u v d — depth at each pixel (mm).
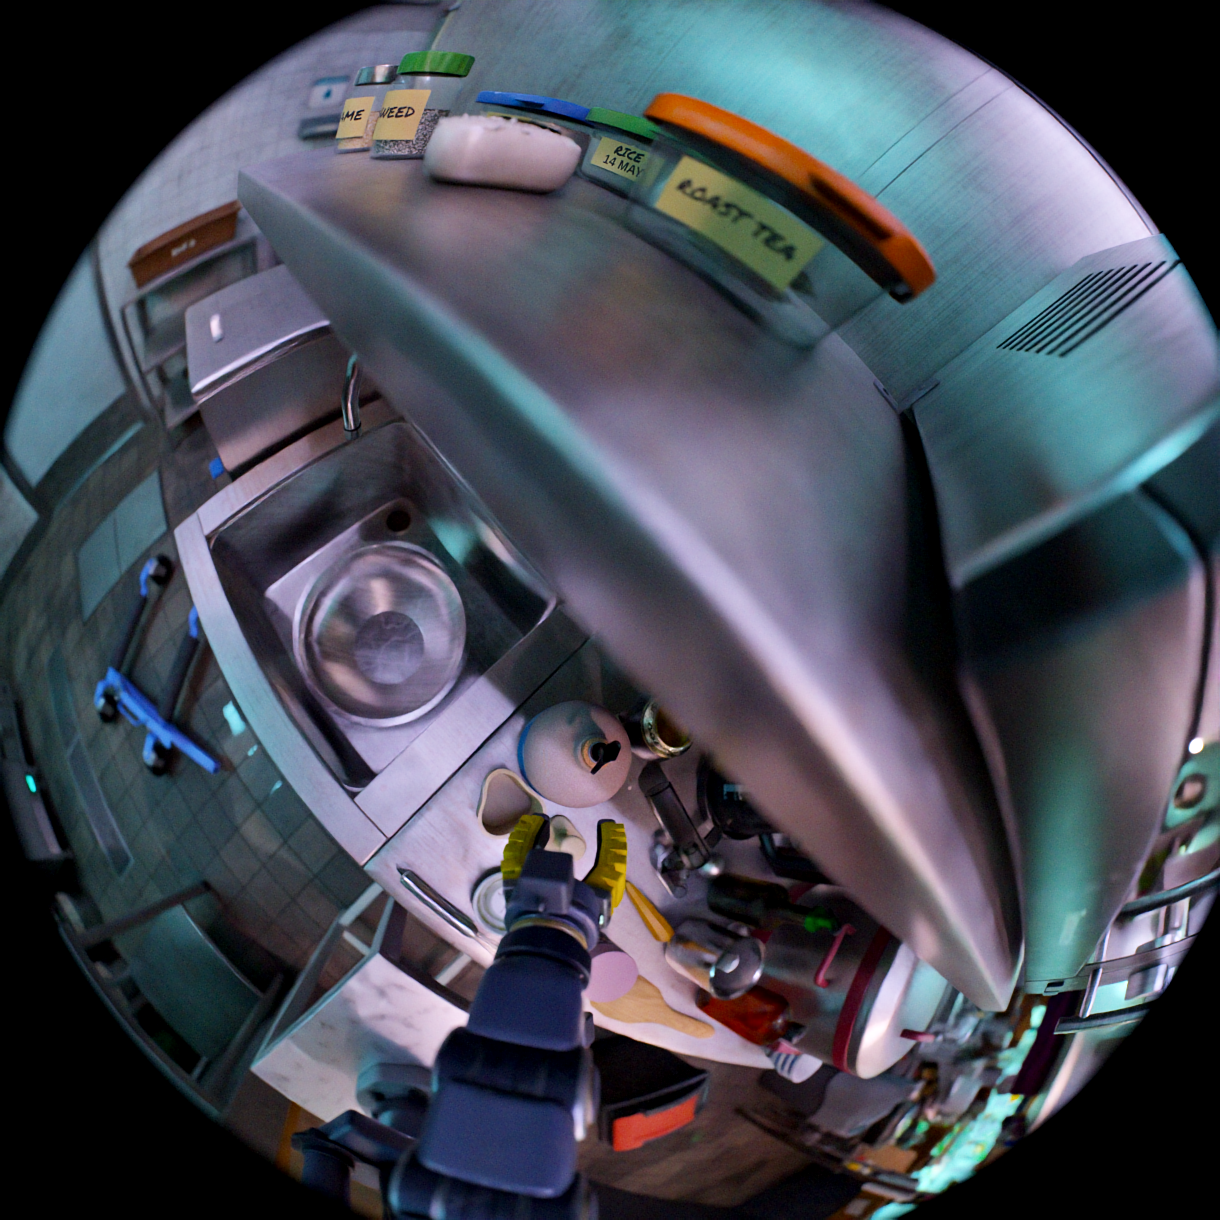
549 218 76
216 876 501
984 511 60
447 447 60
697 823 537
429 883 344
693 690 58
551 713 401
